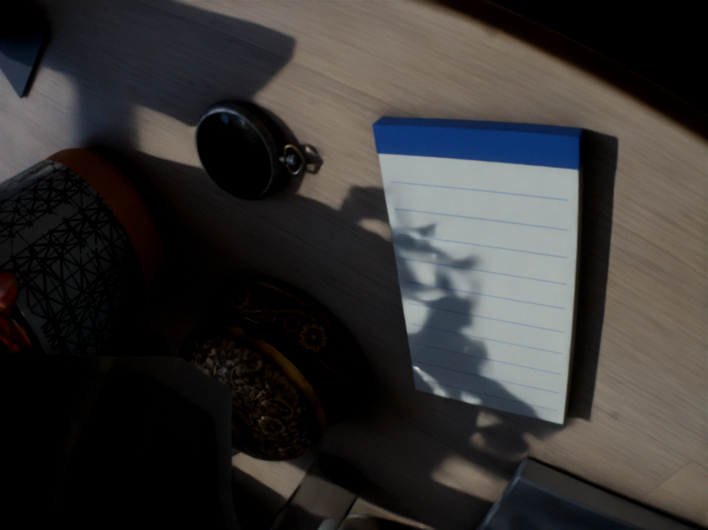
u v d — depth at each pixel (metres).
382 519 0.412
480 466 0.316
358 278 0.277
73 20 0.271
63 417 0.064
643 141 0.174
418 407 0.311
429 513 0.374
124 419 0.072
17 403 0.059
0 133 0.379
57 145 0.344
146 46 0.257
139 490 0.064
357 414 0.344
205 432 0.083
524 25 0.189
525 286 0.222
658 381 0.224
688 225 0.181
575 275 0.208
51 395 0.065
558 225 0.200
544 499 0.280
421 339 0.267
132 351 0.412
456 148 0.202
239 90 0.246
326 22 0.206
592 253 0.208
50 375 0.066
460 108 0.202
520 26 0.186
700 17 0.707
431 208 0.223
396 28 0.195
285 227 0.281
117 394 0.075
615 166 0.184
